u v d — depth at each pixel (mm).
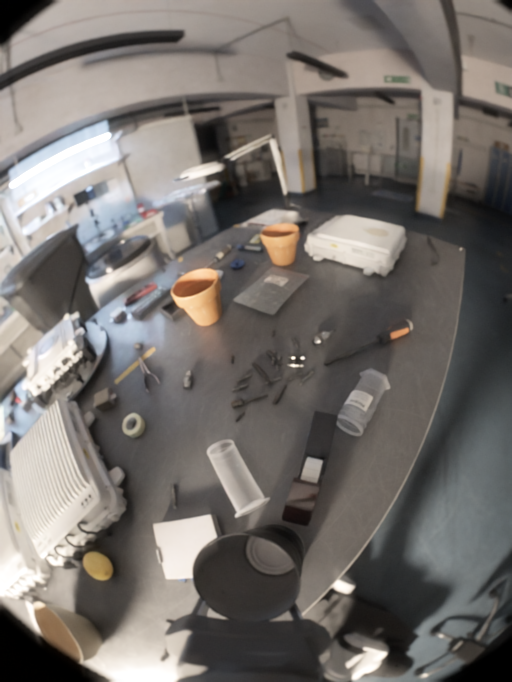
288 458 378
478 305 1688
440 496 783
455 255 803
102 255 1104
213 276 652
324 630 62
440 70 986
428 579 469
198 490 343
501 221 3387
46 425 339
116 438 423
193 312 611
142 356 607
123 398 505
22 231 1345
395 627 262
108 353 635
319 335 549
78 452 314
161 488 344
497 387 1111
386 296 660
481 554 442
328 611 400
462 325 1560
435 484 839
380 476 325
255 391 491
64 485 245
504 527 486
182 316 715
